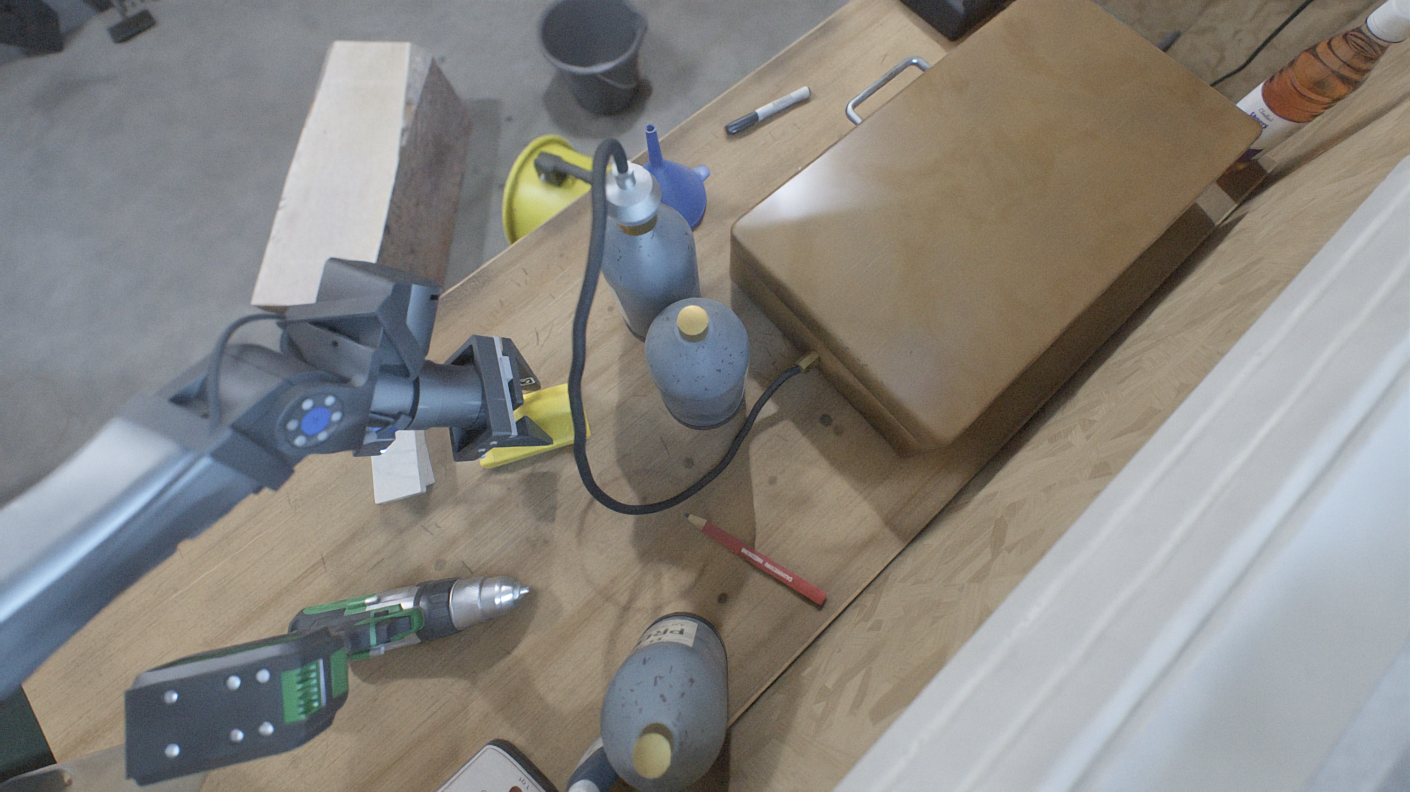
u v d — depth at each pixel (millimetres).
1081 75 573
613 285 465
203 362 283
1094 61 579
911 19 733
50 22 1779
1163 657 188
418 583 526
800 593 526
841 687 384
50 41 1806
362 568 530
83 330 1553
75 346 1539
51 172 1702
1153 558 224
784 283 504
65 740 487
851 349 485
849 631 467
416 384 393
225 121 1761
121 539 238
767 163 666
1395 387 217
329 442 320
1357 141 515
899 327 490
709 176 660
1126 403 416
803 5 1918
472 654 509
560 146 1339
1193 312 470
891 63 711
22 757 1055
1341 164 495
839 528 543
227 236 1642
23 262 1613
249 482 286
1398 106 509
